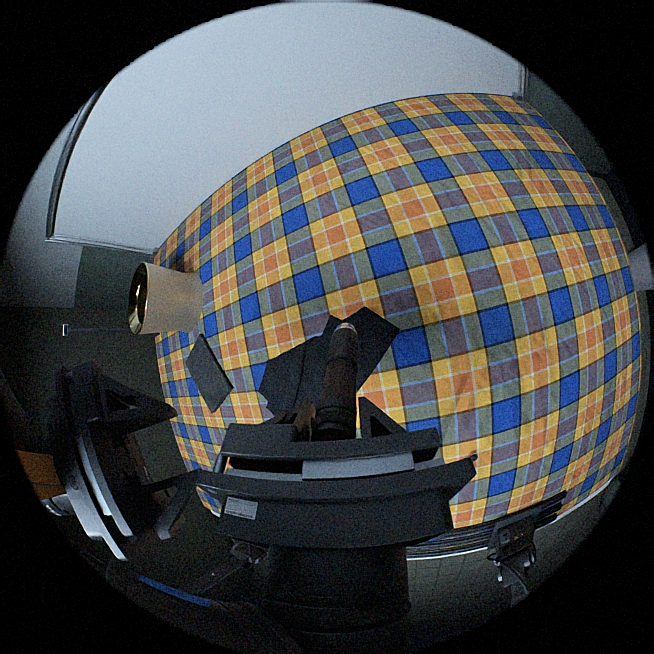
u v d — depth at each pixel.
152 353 1.901
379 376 0.435
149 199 0.543
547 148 0.200
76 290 0.893
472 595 0.564
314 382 0.492
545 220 0.264
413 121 0.372
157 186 0.506
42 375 0.622
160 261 0.841
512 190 0.294
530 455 0.281
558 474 0.225
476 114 0.286
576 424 0.225
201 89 0.227
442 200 0.370
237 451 0.078
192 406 0.709
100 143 0.178
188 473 0.085
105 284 1.076
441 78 0.246
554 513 0.189
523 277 0.307
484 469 0.330
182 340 0.723
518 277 0.312
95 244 0.535
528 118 0.194
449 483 0.058
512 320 0.322
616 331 0.165
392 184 0.413
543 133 0.185
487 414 0.340
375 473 0.067
